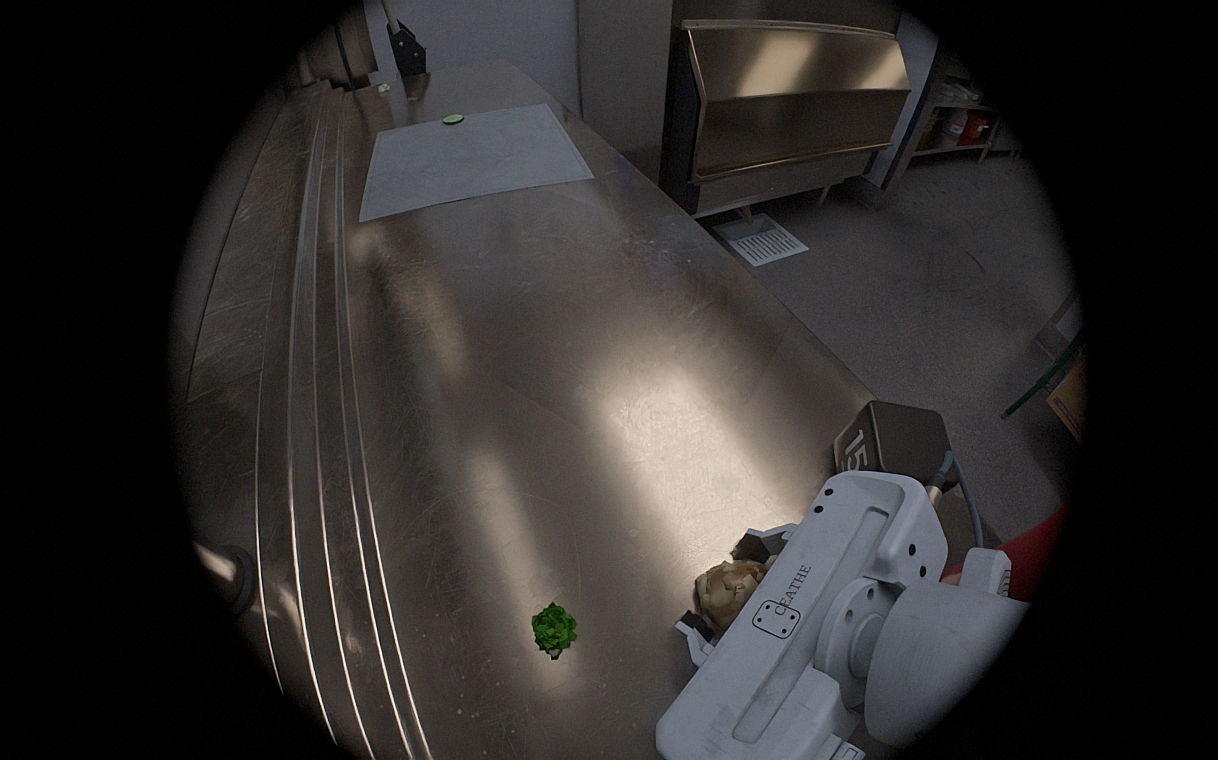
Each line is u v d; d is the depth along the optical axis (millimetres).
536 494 316
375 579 265
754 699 173
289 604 214
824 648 164
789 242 1997
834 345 1588
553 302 447
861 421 301
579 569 283
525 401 368
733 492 320
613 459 335
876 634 176
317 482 293
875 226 2142
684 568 285
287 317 358
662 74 1279
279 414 294
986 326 1695
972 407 1420
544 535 297
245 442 278
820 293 1775
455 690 234
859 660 168
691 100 1264
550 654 244
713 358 403
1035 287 1914
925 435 280
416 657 244
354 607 244
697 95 1241
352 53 922
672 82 1288
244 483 258
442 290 455
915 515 191
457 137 712
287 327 350
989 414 1402
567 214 553
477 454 335
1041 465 1267
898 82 1498
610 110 1692
